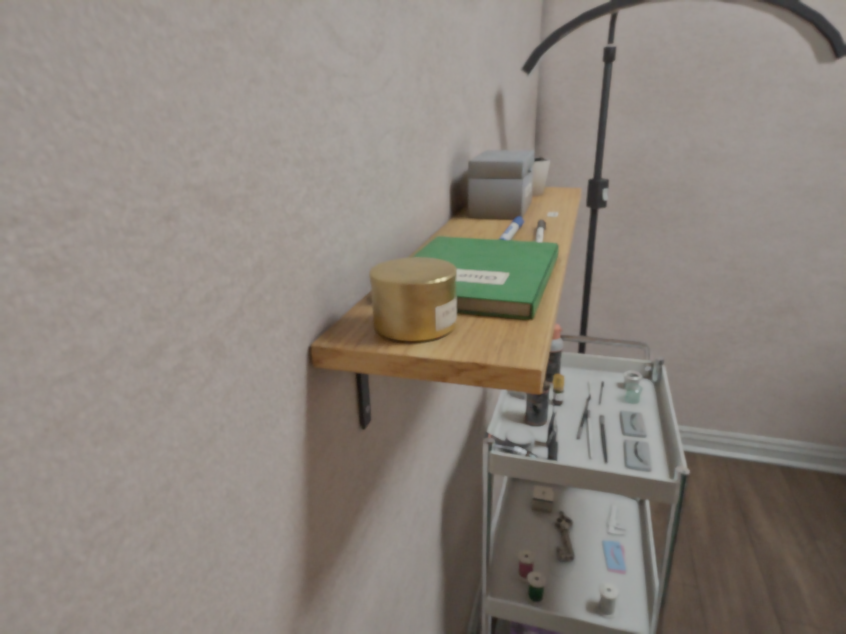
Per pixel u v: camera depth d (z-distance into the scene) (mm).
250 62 364
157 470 314
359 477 613
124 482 292
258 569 427
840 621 1555
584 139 1968
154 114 291
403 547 804
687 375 2166
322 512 528
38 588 252
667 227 1996
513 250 656
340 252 517
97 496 277
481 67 1039
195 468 345
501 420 1111
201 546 358
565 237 771
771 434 2160
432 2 723
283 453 447
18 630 245
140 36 279
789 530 1854
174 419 323
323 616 552
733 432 2197
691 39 1783
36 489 246
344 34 490
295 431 463
